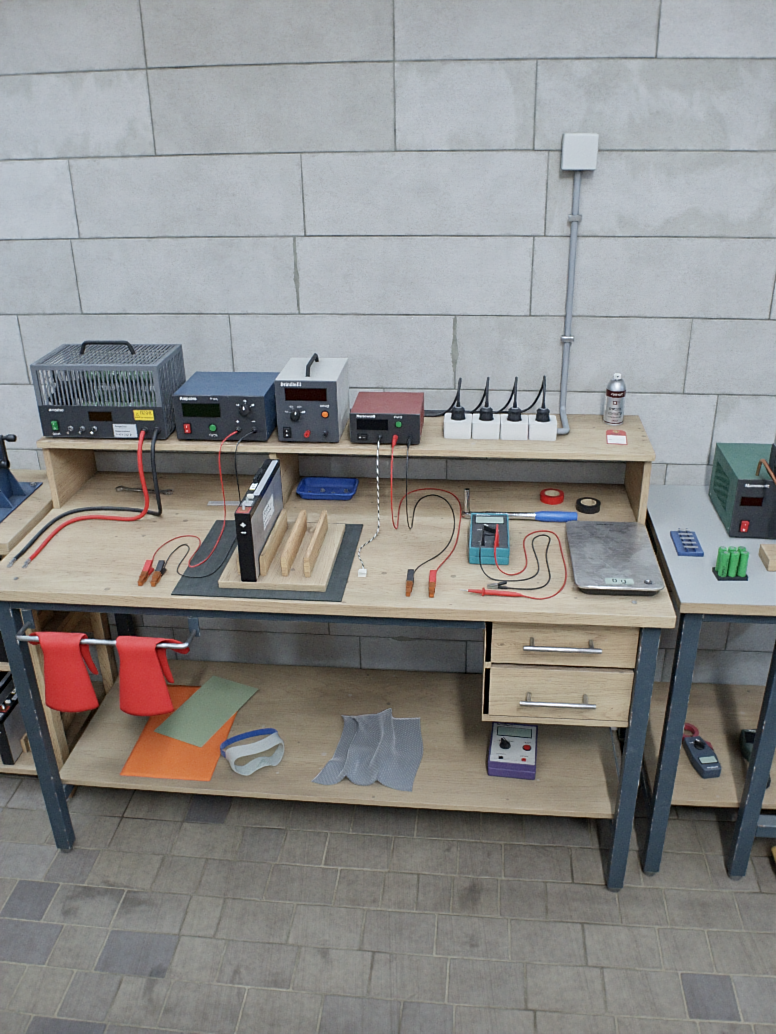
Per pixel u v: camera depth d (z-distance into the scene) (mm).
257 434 2224
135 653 1971
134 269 2342
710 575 2004
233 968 2089
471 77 2060
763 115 2029
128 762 2420
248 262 2304
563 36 2002
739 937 2133
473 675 2754
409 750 2449
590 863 2356
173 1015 1979
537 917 2206
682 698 2050
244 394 2195
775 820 2208
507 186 2159
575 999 2000
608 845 2411
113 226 2297
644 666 1952
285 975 2072
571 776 2346
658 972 2054
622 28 1982
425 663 2796
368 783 2333
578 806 2248
